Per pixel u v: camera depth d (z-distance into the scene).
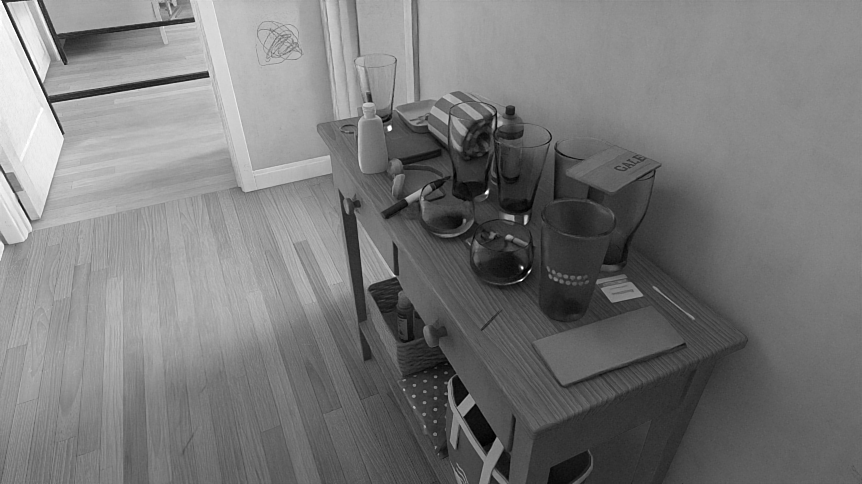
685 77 0.702
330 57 2.318
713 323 0.714
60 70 3.946
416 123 1.216
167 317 1.854
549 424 0.595
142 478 1.381
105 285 1.995
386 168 1.059
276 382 1.623
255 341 1.759
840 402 0.624
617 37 0.792
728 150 0.672
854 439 0.620
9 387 1.621
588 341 0.676
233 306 1.895
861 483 0.627
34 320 1.851
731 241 0.703
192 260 2.109
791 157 0.602
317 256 2.120
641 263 0.817
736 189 0.676
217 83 2.210
